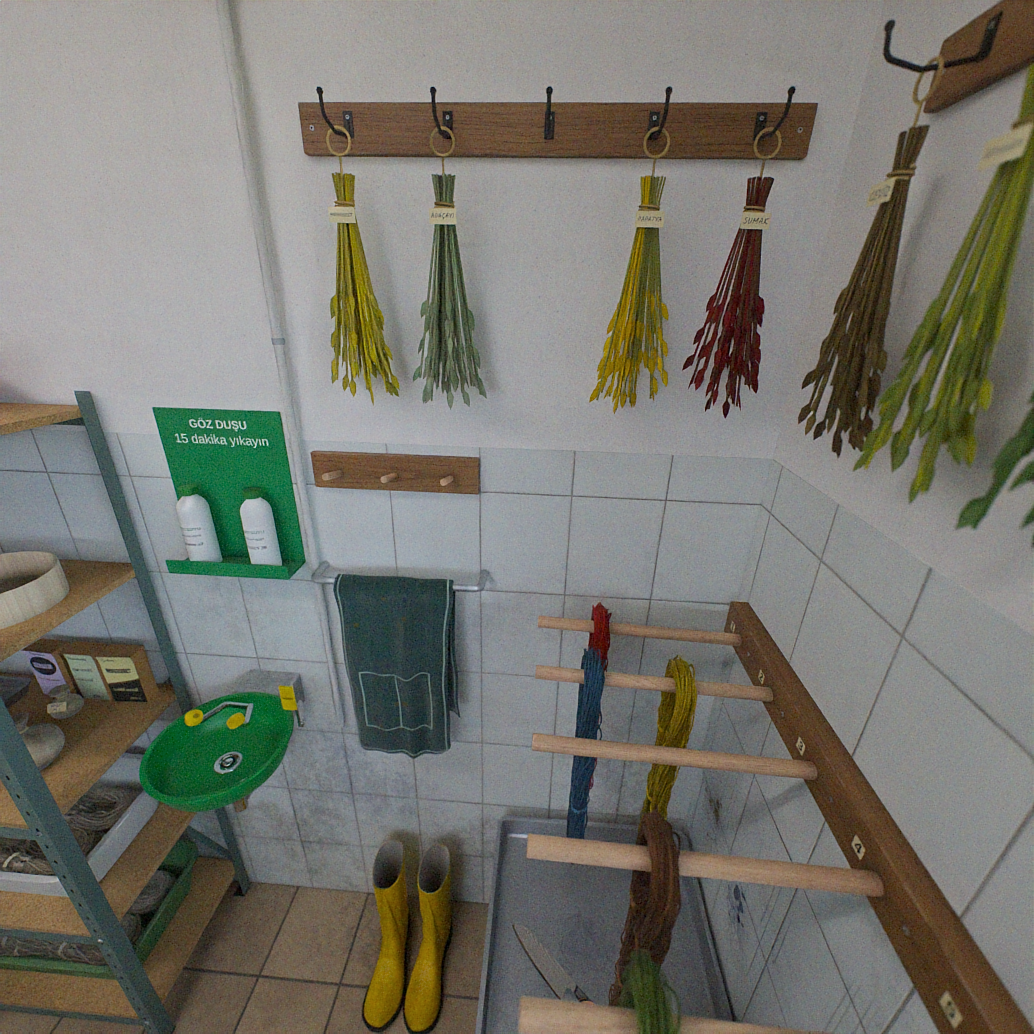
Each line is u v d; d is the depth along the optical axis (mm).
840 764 676
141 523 1139
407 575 1145
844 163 779
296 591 1186
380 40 759
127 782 1411
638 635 1001
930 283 589
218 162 839
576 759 926
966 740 508
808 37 723
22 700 1257
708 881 1206
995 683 479
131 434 1051
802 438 867
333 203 852
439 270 822
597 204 825
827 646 759
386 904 1382
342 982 1444
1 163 863
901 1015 577
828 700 750
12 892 1185
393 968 1420
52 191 875
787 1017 822
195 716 1056
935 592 557
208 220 876
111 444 1064
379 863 1455
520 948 1160
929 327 474
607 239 845
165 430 1037
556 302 890
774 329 883
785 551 904
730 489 1007
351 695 1209
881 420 518
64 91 814
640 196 817
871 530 671
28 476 1110
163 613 1242
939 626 550
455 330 876
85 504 1129
